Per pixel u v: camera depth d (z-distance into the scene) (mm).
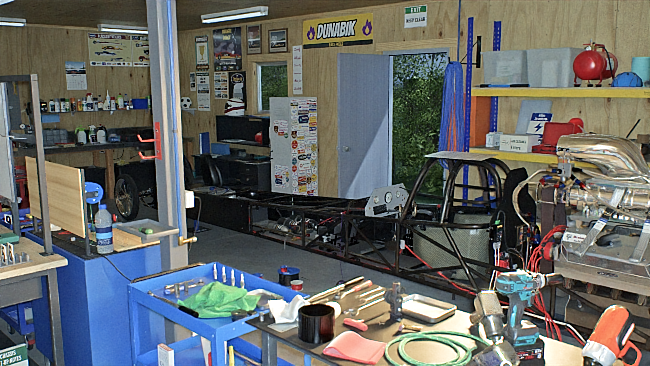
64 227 3008
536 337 1719
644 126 4860
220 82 9053
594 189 3301
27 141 2852
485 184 4166
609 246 3069
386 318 2038
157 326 3133
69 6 6547
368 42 6852
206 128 9487
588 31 5084
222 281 2722
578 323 3404
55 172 3004
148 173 9309
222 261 5706
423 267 4370
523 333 1707
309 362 2417
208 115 9400
